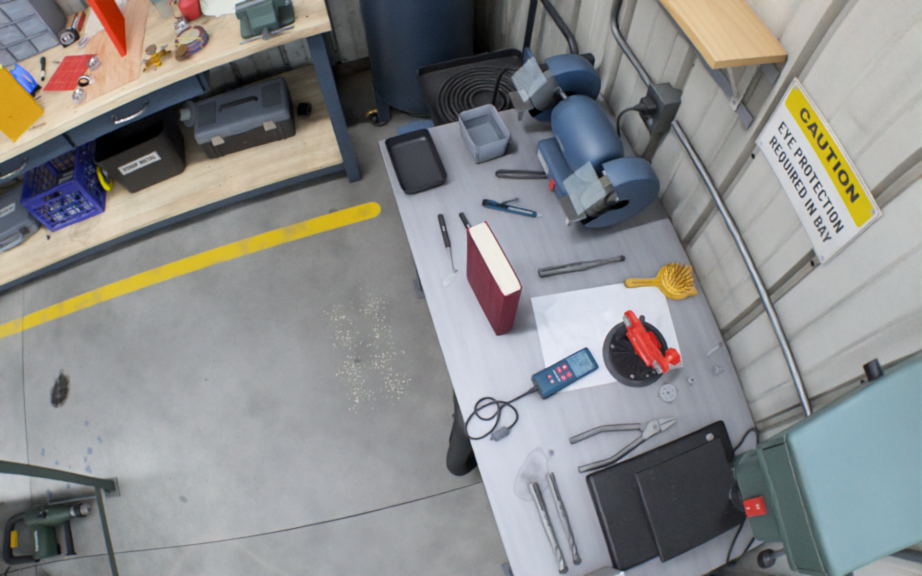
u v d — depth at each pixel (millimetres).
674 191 1220
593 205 1150
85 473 1869
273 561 1759
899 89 518
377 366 2033
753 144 886
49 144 1509
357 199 2302
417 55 1897
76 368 2048
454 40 1888
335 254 2210
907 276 577
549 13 1429
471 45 2030
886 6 503
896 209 571
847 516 382
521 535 1019
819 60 628
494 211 1291
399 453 1910
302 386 2011
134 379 2029
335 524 1815
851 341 720
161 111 2125
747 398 1101
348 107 2496
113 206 2164
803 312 845
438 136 1377
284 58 2371
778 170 814
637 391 1120
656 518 815
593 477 1024
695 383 1120
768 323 969
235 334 2094
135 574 1713
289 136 2236
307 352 2060
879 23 516
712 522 803
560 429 1098
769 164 835
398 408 1972
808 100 678
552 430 1098
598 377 1135
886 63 523
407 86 2059
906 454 399
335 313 2115
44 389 2010
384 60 1970
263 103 2098
